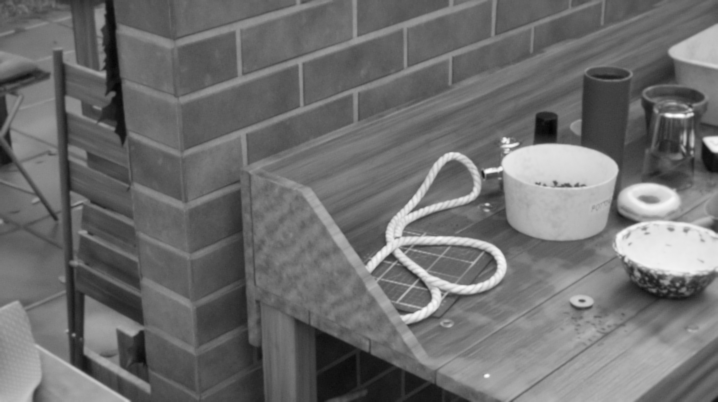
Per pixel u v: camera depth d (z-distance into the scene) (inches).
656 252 68.79
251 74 66.84
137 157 67.43
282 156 66.79
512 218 73.57
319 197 69.74
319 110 71.47
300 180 68.17
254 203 65.47
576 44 85.16
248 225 66.42
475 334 62.77
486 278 68.17
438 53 78.24
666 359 60.43
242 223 69.33
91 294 91.01
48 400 57.79
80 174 89.97
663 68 95.28
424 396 87.85
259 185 64.71
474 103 78.23
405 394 86.17
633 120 89.73
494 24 81.95
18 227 153.55
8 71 145.80
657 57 94.11
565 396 57.62
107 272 89.48
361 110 74.17
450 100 76.28
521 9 83.52
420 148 75.39
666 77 96.04
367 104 74.43
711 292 66.46
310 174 68.64
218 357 70.91
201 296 68.52
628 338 62.25
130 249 87.47
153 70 63.95
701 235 67.90
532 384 58.60
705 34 92.76
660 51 94.19
